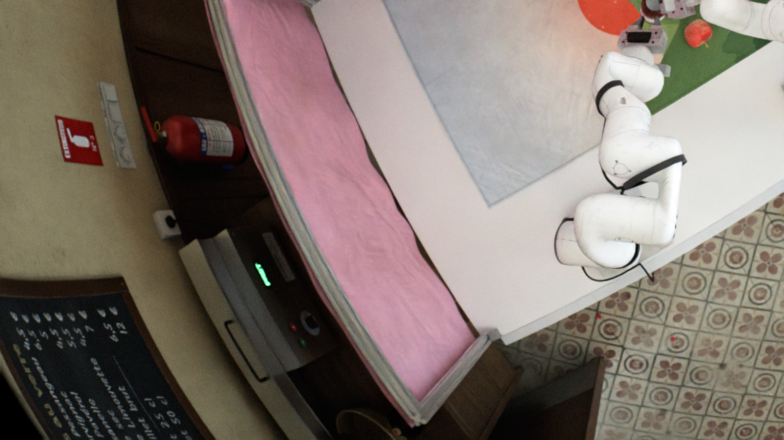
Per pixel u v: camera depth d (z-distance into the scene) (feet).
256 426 3.261
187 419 2.381
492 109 5.258
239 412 3.194
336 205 3.946
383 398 4.494
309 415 3.529
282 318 3.986
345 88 5.283
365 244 3.995
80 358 1.499
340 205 4.009
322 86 4.903
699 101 5.288
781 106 5.278
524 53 5.366
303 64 4.741
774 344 7.239
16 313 0.858
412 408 2.850
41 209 2.053
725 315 7.347
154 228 3.752
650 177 3.355
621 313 7.356
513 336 4.818
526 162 5.162
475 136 5.205
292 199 3.188
